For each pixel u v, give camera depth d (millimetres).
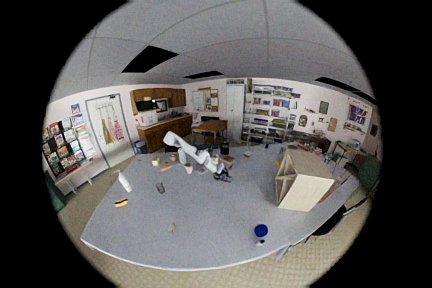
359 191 899
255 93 2626
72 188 1007
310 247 620
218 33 693
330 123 1977
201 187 963
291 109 2536
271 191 861
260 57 1203
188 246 473
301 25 298
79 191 1211
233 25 547
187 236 536
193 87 3789
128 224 532
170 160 1400
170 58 1243
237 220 644
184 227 596
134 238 449
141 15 269
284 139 2740
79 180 1325
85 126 1408
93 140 1676
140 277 425
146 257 354
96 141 1751
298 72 1416
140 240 449
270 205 724
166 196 844
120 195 770
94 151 1685
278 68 1519
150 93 2685
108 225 462
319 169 517
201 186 975
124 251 338
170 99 3586
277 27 446
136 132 2862
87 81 851
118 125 2227
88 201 1107
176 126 3733
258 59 1295
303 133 2463
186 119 4135
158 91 2916
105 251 270
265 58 1203
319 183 461
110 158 2185
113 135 2182
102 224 445
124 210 635
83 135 1379
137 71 1443
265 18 377
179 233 551
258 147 1721
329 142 1951
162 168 1197
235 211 716
